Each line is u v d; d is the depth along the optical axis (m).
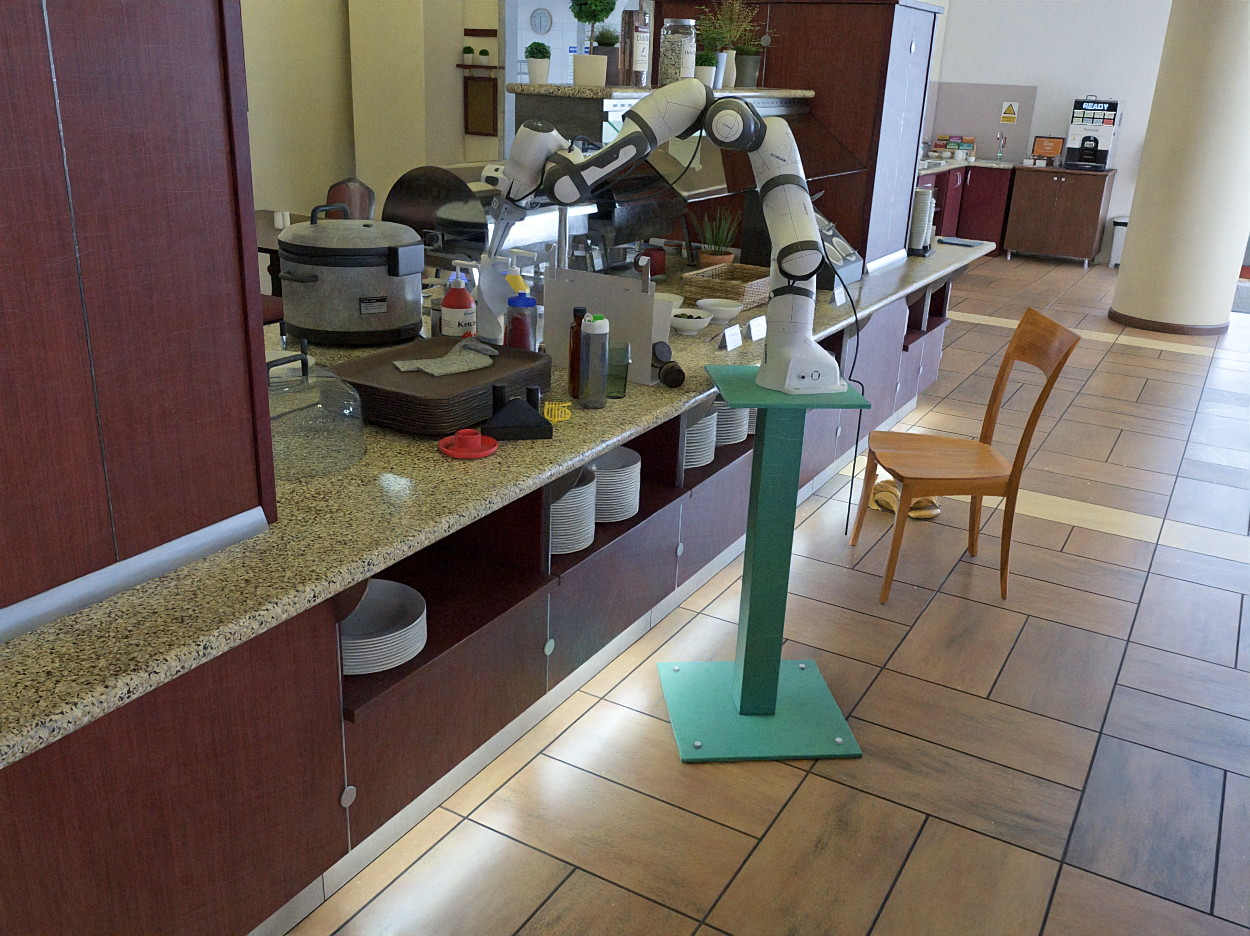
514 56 6.934
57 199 1.404
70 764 1.550
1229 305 7.878
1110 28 10.279
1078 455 5.188
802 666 3.194
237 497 1.773
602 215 4.404
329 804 2.076
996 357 6.958
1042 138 10.796
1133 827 2.599
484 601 2.470
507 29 6.817
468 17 6.917
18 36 1.319
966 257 4.953
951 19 10.948
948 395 6.077
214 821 1.821
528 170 2.520
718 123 2.390
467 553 2.706
